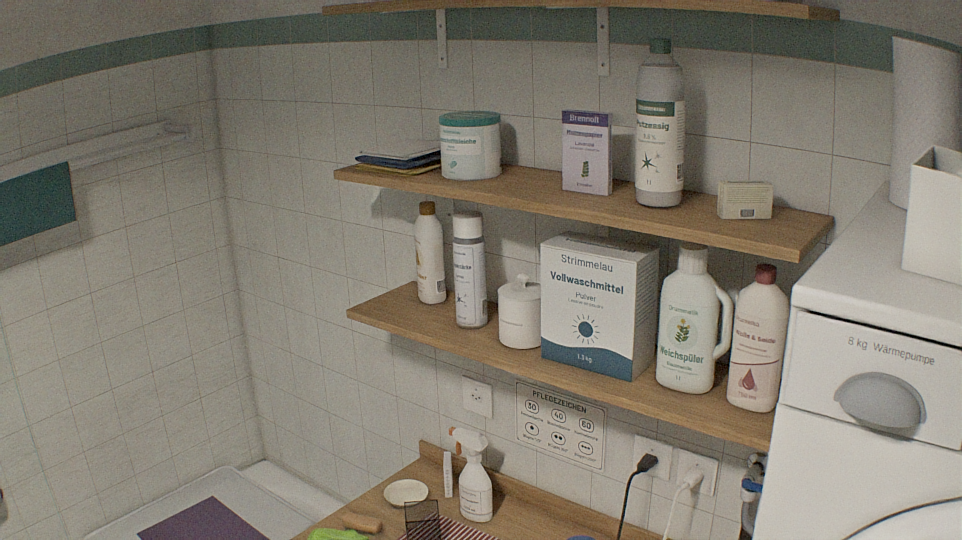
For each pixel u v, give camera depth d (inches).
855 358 25.81
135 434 86.95
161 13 78.96
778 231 43.79
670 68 45.82
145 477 88.90
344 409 87.92
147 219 83.60
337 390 87.68
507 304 58.17
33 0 65.22
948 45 37.18
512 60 59.54
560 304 55.15
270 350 94.68
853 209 45.58
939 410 23.78
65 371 78.12
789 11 36.67
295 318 88.95
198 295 91.16
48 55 68.99
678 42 50.26
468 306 62.24
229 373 96.95
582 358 55.35
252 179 86.76
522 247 64.46
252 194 87.59
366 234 76.57
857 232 32.55
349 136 74.10
